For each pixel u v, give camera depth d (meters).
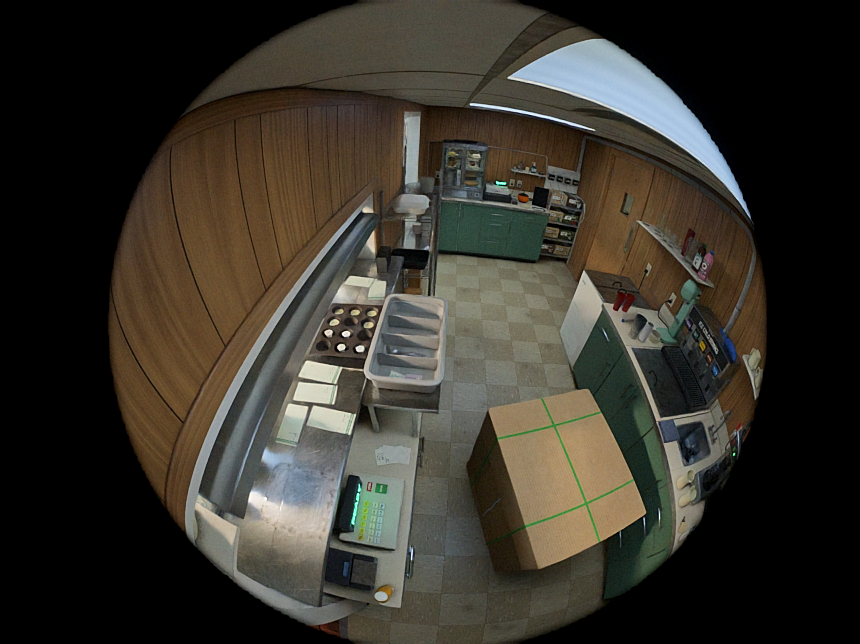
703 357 1.411
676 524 0.757
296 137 0.642
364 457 1.152
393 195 2.143
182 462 0.314
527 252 4.231
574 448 1.289
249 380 0.639
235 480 0.437
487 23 0.150
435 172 4.107
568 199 3.797
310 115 0.673
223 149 0.376
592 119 0.986
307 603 0.455
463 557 1.472
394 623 1.011
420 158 3.501
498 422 1.411
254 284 0.605
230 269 0.503
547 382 2.664
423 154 3.777
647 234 2.327
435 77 0.598
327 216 0.992
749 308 0.963
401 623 1.018
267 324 0.717
